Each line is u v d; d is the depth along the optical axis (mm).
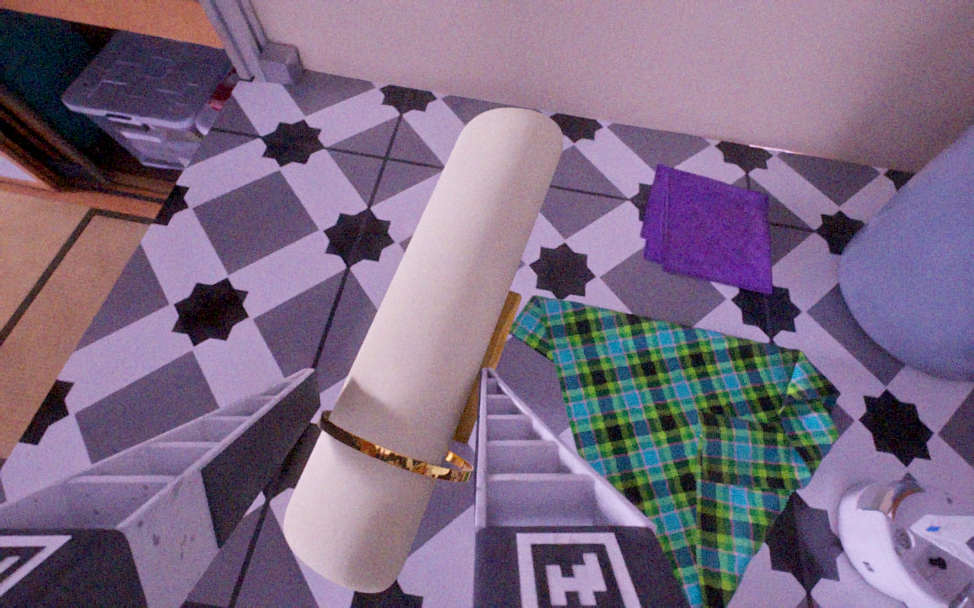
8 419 1200
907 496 356
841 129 546
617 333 448
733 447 403
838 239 531
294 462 377
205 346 416
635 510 81
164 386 397
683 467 399
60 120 1431
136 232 1482
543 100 576
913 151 560
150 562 82
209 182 499
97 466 97
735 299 483
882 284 427
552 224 509
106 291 1382
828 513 392
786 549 376
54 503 90
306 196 500
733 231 515
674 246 499
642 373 434
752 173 569
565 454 103
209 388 399
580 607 61
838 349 465
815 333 471
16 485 355
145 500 92
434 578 348
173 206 481
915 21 424
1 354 1274
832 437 403
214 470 100
